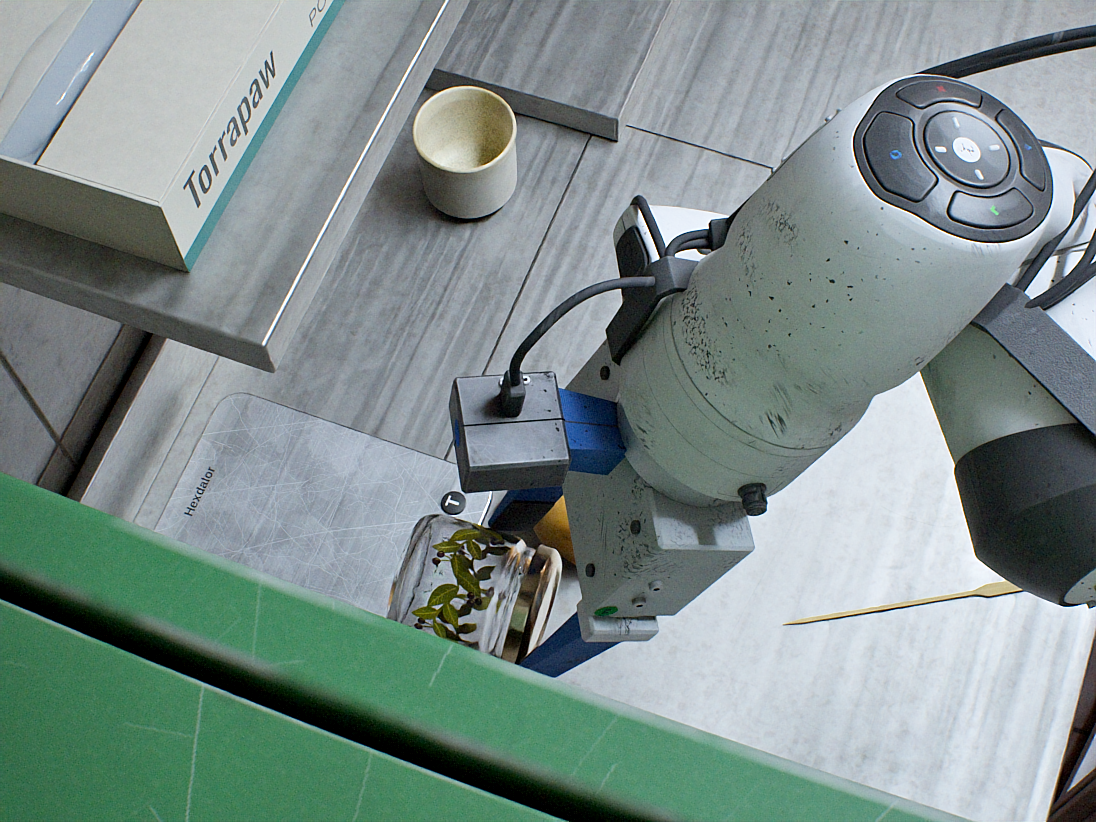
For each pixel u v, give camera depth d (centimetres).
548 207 124.6
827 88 129.2
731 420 58.0
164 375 111.2
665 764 22.2
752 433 58.1
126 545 24.0
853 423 59.4
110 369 107.3
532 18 129.4
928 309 51.5
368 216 124.9
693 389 58.4
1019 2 133.0
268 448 114.0
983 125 51.4
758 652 107.7
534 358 118.6
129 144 63.3
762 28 132.3
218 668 23.6
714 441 59.2
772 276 53.5
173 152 63.0
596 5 129.8
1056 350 53.8
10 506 24.3
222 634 23.3
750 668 107.2
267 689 23.6
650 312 60.3
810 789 21.9
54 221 66.8
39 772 22.3
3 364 93.2
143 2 66.8
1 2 67.3
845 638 107.9
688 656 107.8
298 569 109.7
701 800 21.9
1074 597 55.9
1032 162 51.3
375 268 122.7
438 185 120.0
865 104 51.5
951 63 53.3
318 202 67.6
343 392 117.9
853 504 112.4
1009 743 104.0
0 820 21.9
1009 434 55.0
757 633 108.3
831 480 113.3
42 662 23.0
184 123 63.7
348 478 112.7
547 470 62.4
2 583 24.6
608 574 66.9
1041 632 107.5
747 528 65.4
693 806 21.9
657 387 60.1
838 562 110.4
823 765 103.9
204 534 111.1
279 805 22.0
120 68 65.2
